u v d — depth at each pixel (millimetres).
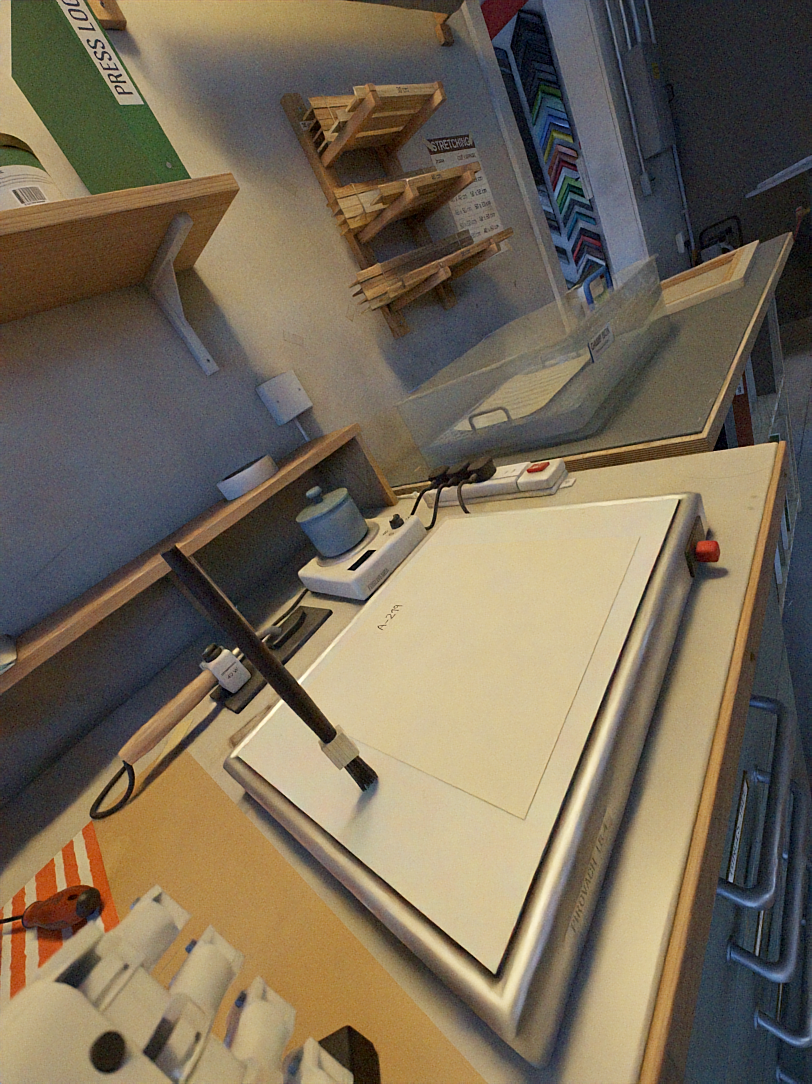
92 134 584
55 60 541
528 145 2160
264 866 317
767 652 476
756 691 430
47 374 645
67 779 568
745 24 2323
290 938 266
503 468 649
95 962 88
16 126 629
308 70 963
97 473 683
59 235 496
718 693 265
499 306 1434
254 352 861
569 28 2021
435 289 1223
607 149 2198
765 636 471
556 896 187
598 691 258
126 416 711
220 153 827
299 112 918
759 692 440
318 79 980
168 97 767
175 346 764
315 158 943
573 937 191
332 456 872
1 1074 61
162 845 384
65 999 74
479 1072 184
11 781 606
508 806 226
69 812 501
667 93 2433
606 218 2370
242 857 333
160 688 666
